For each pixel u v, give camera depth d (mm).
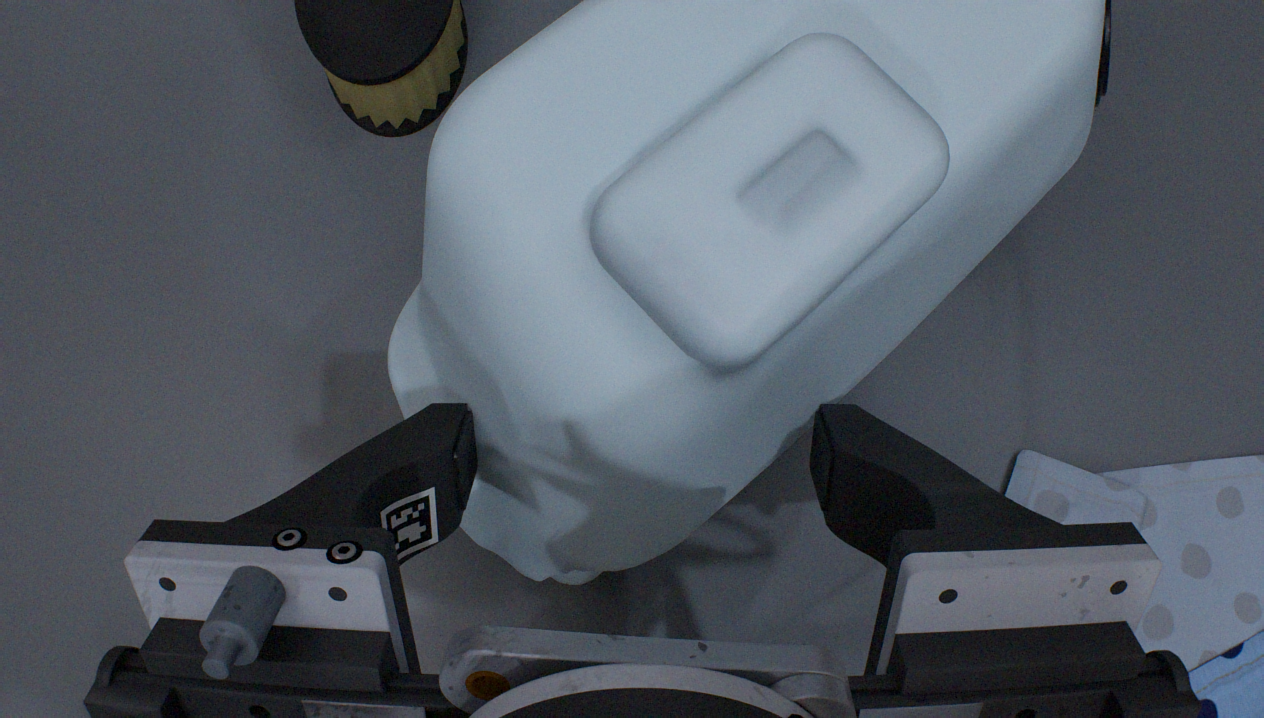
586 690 100
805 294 126
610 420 152
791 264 125
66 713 268
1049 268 315
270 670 126
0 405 287
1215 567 293
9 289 295
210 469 287
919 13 163
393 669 133
